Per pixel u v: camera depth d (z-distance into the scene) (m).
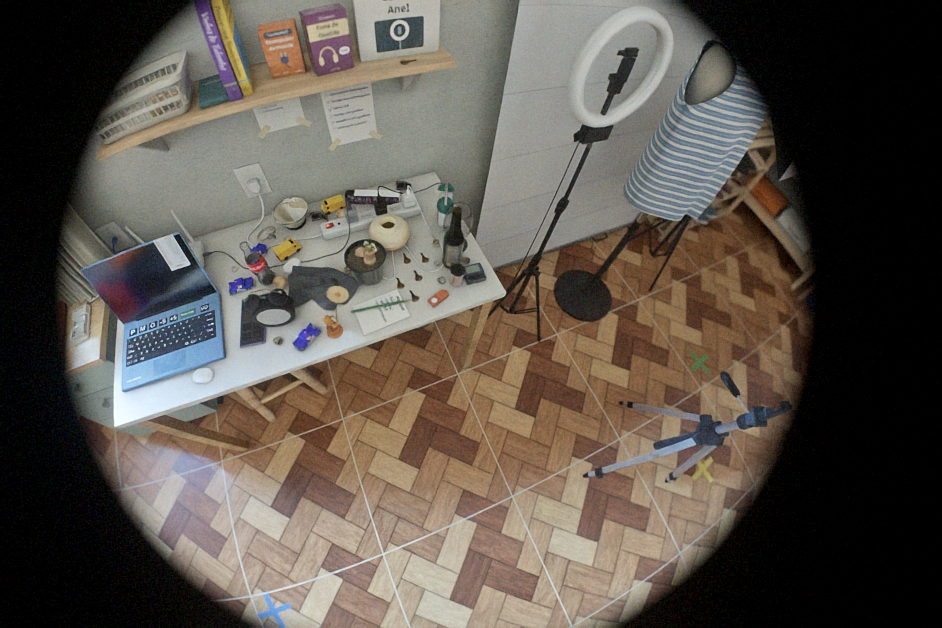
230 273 1.010
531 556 1.235
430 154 1.214
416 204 1.133
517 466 1.419
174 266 0.852
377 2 0.648
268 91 0.676
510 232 1.620
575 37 0.880
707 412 1.540
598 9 0.822
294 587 1.146
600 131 0.808
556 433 1.494
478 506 1.334
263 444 1.430
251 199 1.072
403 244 1.023
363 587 1.164
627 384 1.617
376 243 0.961
